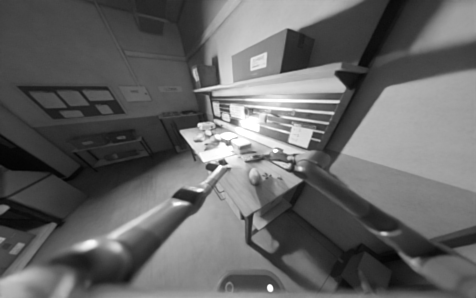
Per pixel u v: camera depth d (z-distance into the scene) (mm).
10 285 96
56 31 1428
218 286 670
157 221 213
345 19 490
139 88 1997
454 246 413
